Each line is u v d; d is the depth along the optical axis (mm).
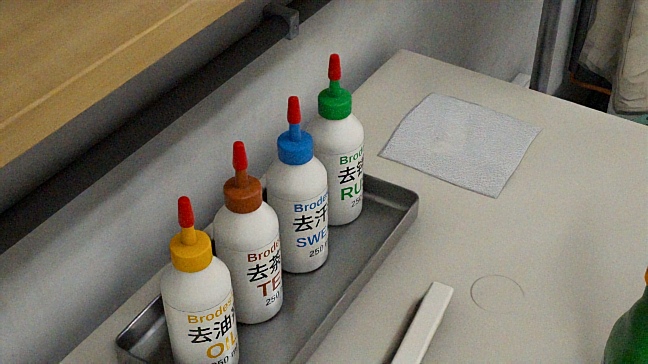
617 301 854
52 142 729
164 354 803
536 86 1418
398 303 854
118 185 822
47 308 796
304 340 815
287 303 850
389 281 876
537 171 1006
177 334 738
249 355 802
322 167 831
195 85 821
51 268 782
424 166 1012
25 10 442
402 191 941
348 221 932
